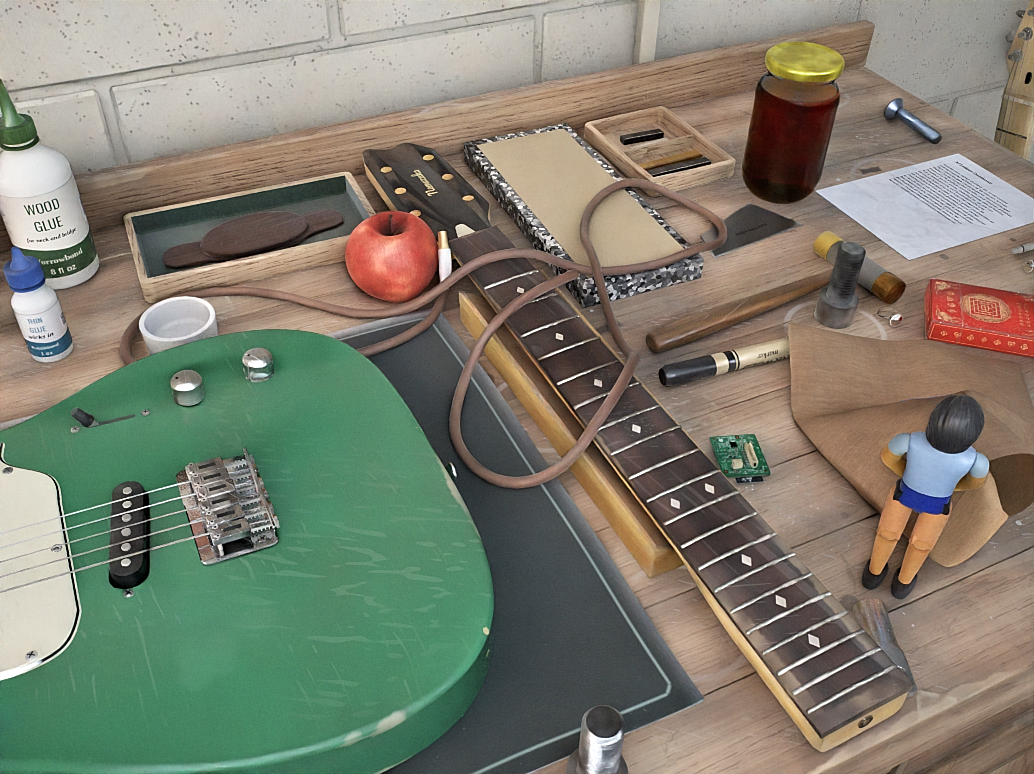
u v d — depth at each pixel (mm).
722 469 657
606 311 762
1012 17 1253
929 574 599
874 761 532
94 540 538
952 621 573
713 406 709
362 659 490
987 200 927
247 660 486
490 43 957
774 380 731
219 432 607
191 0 815
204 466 569
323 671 484
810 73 829
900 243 870
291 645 494
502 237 792
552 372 673
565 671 541
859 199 926
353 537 549
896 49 1199
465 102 956
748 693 537
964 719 558
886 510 549
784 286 793
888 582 594
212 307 749
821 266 844
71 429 601
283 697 472
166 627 498
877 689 490
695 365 716
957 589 591
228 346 671
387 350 745
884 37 1178
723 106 1069
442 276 780
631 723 518
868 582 586
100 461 583
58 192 756
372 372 659
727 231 879
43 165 747
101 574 521
